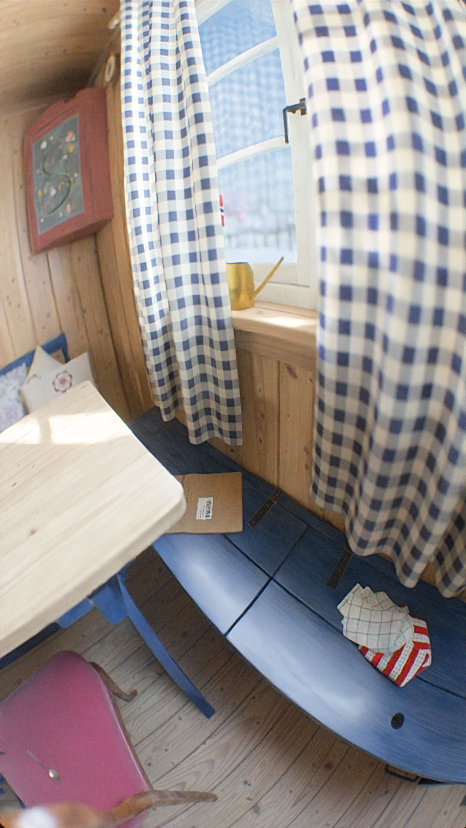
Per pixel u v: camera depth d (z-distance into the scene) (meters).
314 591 0.544
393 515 0.399
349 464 0.470
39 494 0.439
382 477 0.369
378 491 0.381
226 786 0.378
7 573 0.282
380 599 0.469
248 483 0.865
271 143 0.501
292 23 0.274
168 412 0.895
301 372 0.618
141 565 1.104
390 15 0.087
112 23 0.374
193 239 0.577
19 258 1.028
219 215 0.504
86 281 1.406
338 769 0.367
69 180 0.893
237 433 0.750
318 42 0.184
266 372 0.706
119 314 1.402
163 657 0.643
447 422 0.283
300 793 0.327
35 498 0.429
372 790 0.251
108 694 0.382
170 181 0.504
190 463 0.960
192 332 0.671
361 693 0.329
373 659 0.368
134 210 0.613
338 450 0.476
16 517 0.383
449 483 0.269
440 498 0.286
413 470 0.356
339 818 0.202
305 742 0.480
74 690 0.323
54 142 0.779
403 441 0.335
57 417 0.692
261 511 0.760
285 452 0.760
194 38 0.297
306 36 0.186
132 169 0.562
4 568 0.287
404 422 0.321
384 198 0.253
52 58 0.456
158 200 0.517
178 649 0.798
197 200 0.496
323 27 0.164
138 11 0.282
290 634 0.472
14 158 0.763
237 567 0.626
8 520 0.374
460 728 0.147
